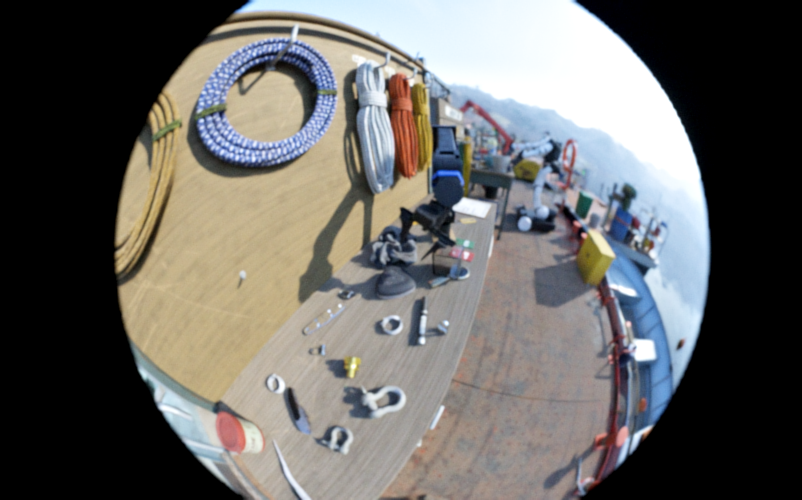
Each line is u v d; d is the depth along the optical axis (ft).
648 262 4.153
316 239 1.568
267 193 0.986
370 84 1.201
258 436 0.361
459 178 1.260
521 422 1.818
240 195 0.780
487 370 2.980
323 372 1.002
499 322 3.912
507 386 2.578
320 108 1.004
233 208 0.754
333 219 1.710
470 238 2.312
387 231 2.171
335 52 0.815
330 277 1.853
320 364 1.053
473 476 1.065
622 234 5.641
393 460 0.506
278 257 1.212
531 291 4.540
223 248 0.732
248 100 0.498
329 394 0.866
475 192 9.886
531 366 2.791
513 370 2.839
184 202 0.363
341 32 0.663
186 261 0.437
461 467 1.305
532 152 4.904
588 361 2.266
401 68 1.700
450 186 1.083
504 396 2.413
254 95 0.514
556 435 1.203
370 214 2.254
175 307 0.311
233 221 0.777
